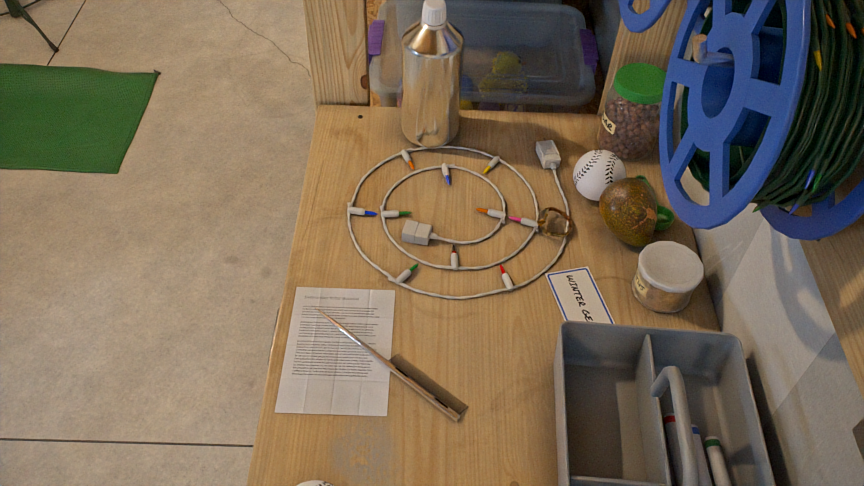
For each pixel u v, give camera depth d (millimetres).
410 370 901
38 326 1885
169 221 2125
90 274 1995
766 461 758
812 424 731
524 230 1053
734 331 914
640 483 747
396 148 1158
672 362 899
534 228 1050
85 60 2598
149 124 2392
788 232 683
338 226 1049
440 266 1001
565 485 745
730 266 934
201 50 2655
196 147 2328
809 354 739
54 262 2019
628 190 984
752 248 874
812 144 590
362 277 991
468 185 1109
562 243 1039
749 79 598
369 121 1198
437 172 1125
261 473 813
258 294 1966
